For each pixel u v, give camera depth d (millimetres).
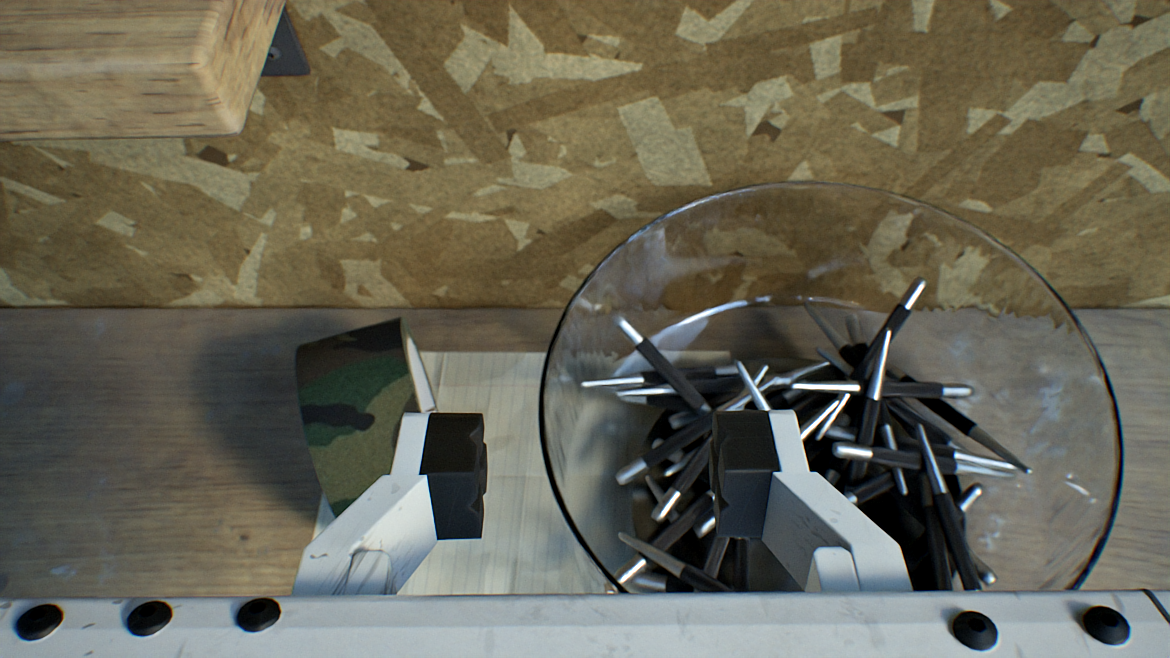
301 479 587
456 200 563
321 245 606
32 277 654
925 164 517
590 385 522
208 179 560
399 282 634
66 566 569
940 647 133
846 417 538
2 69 196
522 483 574
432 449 175
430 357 626
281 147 534
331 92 498
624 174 537
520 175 542
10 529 585
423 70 483
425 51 472
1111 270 583
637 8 445
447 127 515
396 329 514
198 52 192
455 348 629
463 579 545
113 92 198
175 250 619
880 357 498
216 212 585
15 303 682
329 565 154
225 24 200
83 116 204
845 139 505
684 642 134
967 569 473
